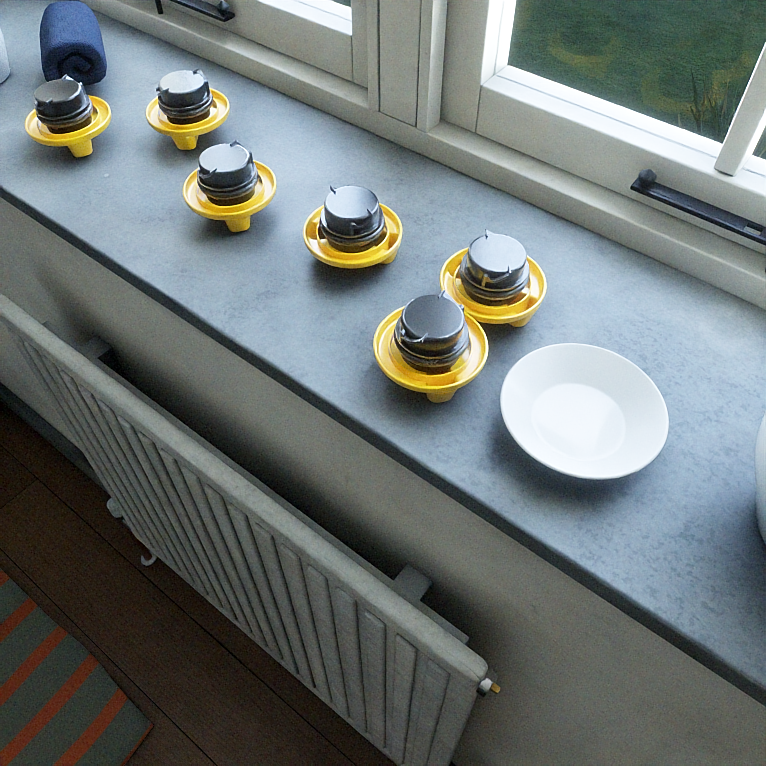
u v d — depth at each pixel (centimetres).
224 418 72.3
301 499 73.1
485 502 44.4
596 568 41.6
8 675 125.5
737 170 52.2
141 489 91.1
